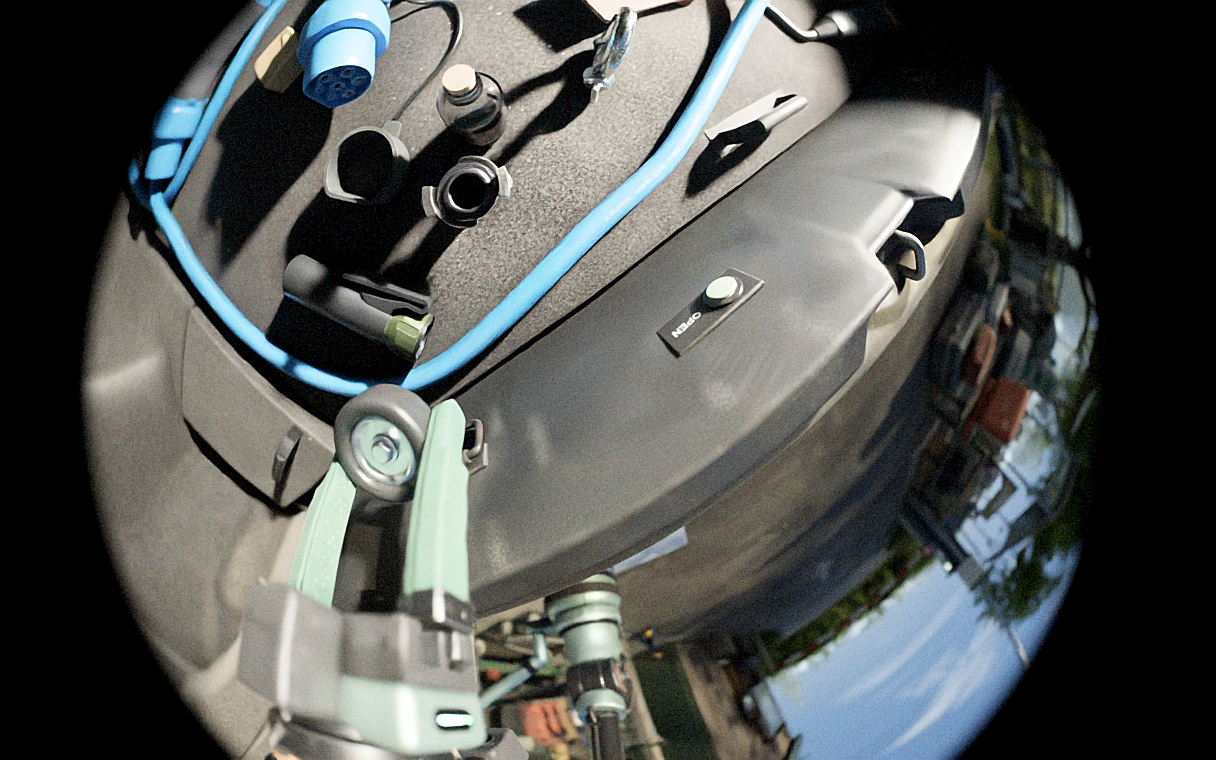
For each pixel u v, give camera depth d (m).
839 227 0.145
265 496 0.287
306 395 0.239
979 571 1.352
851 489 1.892
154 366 0.097
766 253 0.175
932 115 0.093
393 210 0.190
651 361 0.183
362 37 0.075
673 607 2.051
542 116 0.181
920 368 1.405
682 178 0.226
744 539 1.684
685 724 1.889
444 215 0.169
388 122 0.149
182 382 0.151
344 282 0.184
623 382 0.186
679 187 0.230
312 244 0.179
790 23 0.126
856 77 0.164
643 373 0.181
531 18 0.129
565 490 0.155
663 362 0.177
